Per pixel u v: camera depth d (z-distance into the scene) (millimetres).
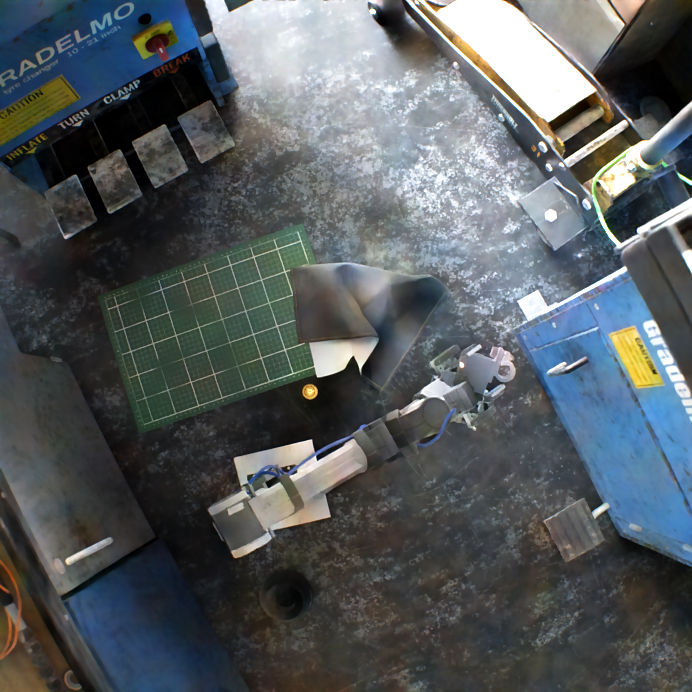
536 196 1447
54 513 1051
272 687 1461
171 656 1175
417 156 1545
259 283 1522
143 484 1495
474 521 1487
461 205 1536
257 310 1518
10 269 1531
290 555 1483
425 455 1497
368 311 1513
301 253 1526
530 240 1530
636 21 1233
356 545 1484
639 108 1553
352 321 1490
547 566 1478
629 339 940
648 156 1218
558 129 1401
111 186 1390
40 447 1127
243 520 1052
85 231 1536
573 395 1292
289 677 1463
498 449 1498
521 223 1533
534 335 1357
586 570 1477
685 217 658
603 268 1525
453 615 1472
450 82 1558
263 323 1516
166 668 1126
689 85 1495
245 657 1467
